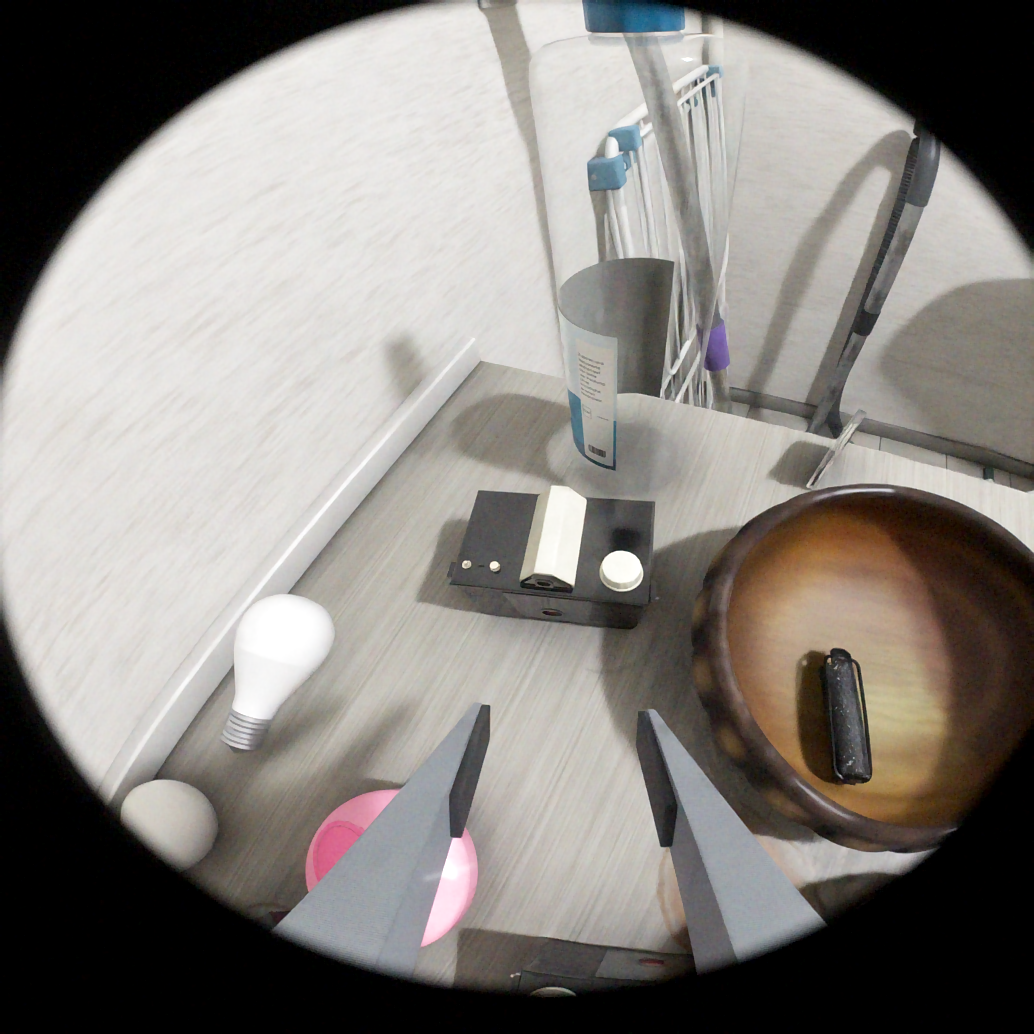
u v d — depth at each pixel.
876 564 0.272
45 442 0.183
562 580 0.248
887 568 0.270
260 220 0.240
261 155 0.224
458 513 0.365
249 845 0.242
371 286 0.332
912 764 0.213
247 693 0.263
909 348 1.137
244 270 0.244
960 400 1.182
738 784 0.239
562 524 0.260
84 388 0.193
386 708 0.285
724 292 1.188
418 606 0.323
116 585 0.235
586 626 0.301
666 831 0.071
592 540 0.270
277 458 0.311
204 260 0.222
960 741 0.211
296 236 0.264
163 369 0.225
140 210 0.183
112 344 0.198
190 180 0.198
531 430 0.407
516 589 0.259
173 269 0.210
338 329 0.320
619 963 0.173
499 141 0.392
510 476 0.380
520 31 0.349
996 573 0.231
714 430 0.383
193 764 0.272
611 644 0.293
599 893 0.216
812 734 0.233
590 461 0.334
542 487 0.370
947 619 0.250
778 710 0.242
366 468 0.372
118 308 0.194
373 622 0.320
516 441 0.401
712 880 0.052
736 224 1.080
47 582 0.199
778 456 0.361
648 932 0.201
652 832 0.231
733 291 1.237
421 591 0.329
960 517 0.229
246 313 0.255
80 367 0.188
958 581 0.249
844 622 0.268
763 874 0.052
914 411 1.283
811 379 1.361
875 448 1.378
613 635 0.296
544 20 0.367
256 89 0.200
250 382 0.274
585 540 0.271
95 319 0.186
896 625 0.261
